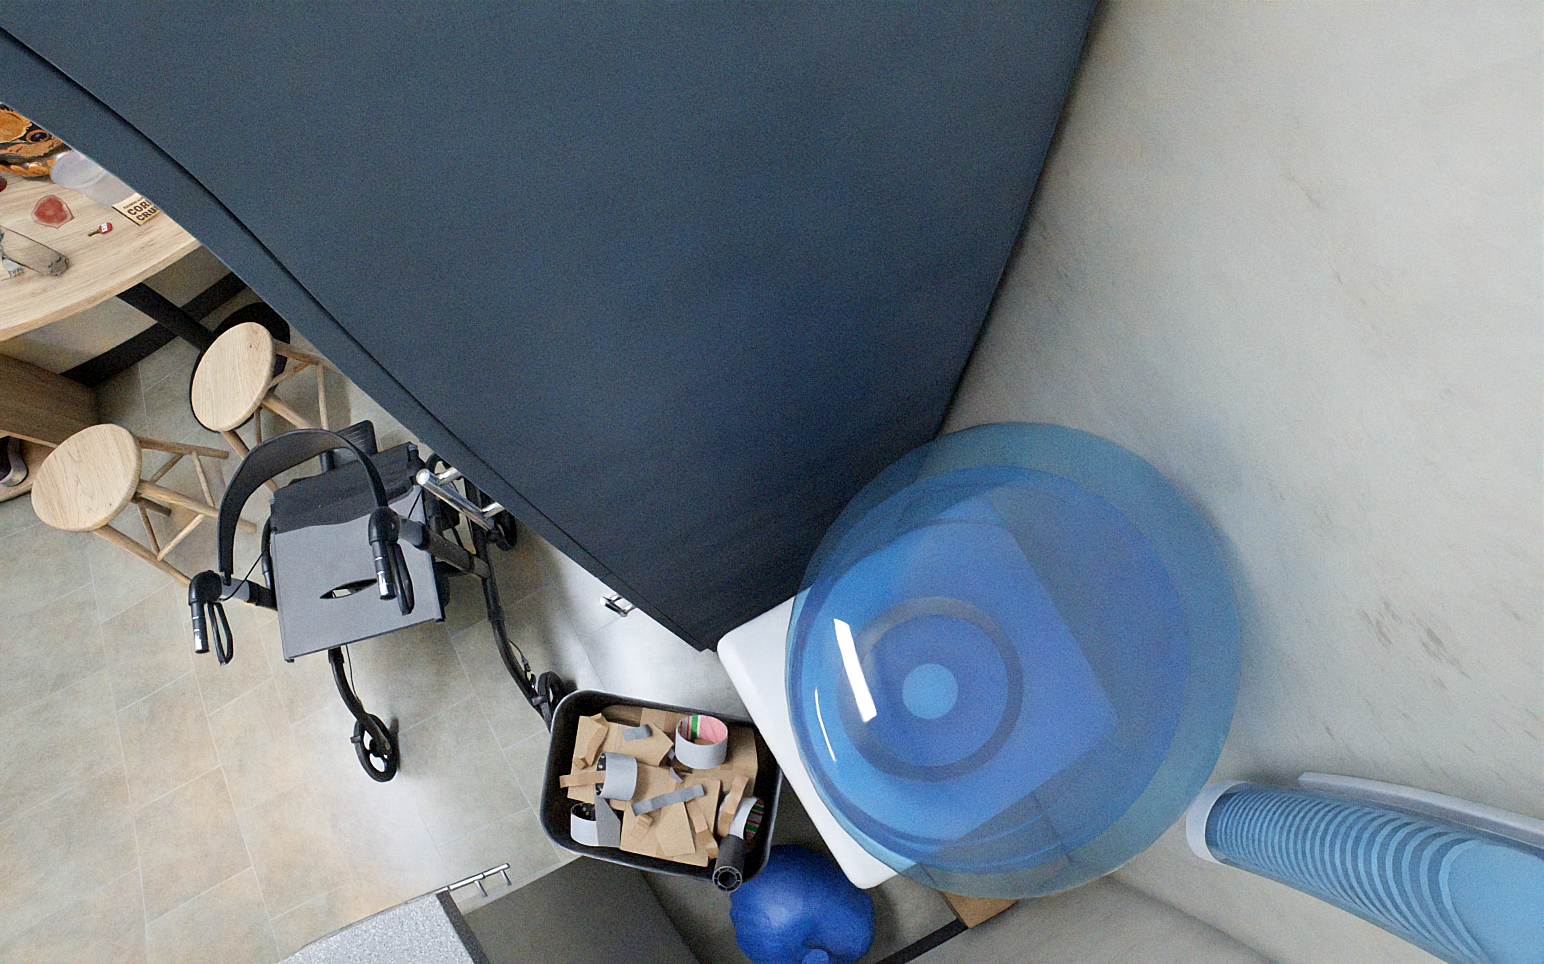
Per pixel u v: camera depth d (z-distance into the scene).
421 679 1.710
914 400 0.820
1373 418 0.320
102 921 1.520
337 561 1.306
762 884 1.403
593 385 0.459
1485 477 0.277
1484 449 0.272
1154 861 0.945
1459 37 0.223
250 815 1.590
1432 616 0.332
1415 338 0.278
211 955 1.483
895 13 0.294
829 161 0.379
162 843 1.570
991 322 0.731
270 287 0.250
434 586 1.282
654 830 1.157
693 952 1.492
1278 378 0.386
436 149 0.243
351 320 0.292
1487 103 0.224
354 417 1.938
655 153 0.312
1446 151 0.237
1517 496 0.270
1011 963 1.097
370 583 1.403
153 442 1.599
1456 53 0.225
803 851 1.483
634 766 1.157
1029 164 0.480
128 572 1.820
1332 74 0.257
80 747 1.658
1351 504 0.361
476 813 1.605
